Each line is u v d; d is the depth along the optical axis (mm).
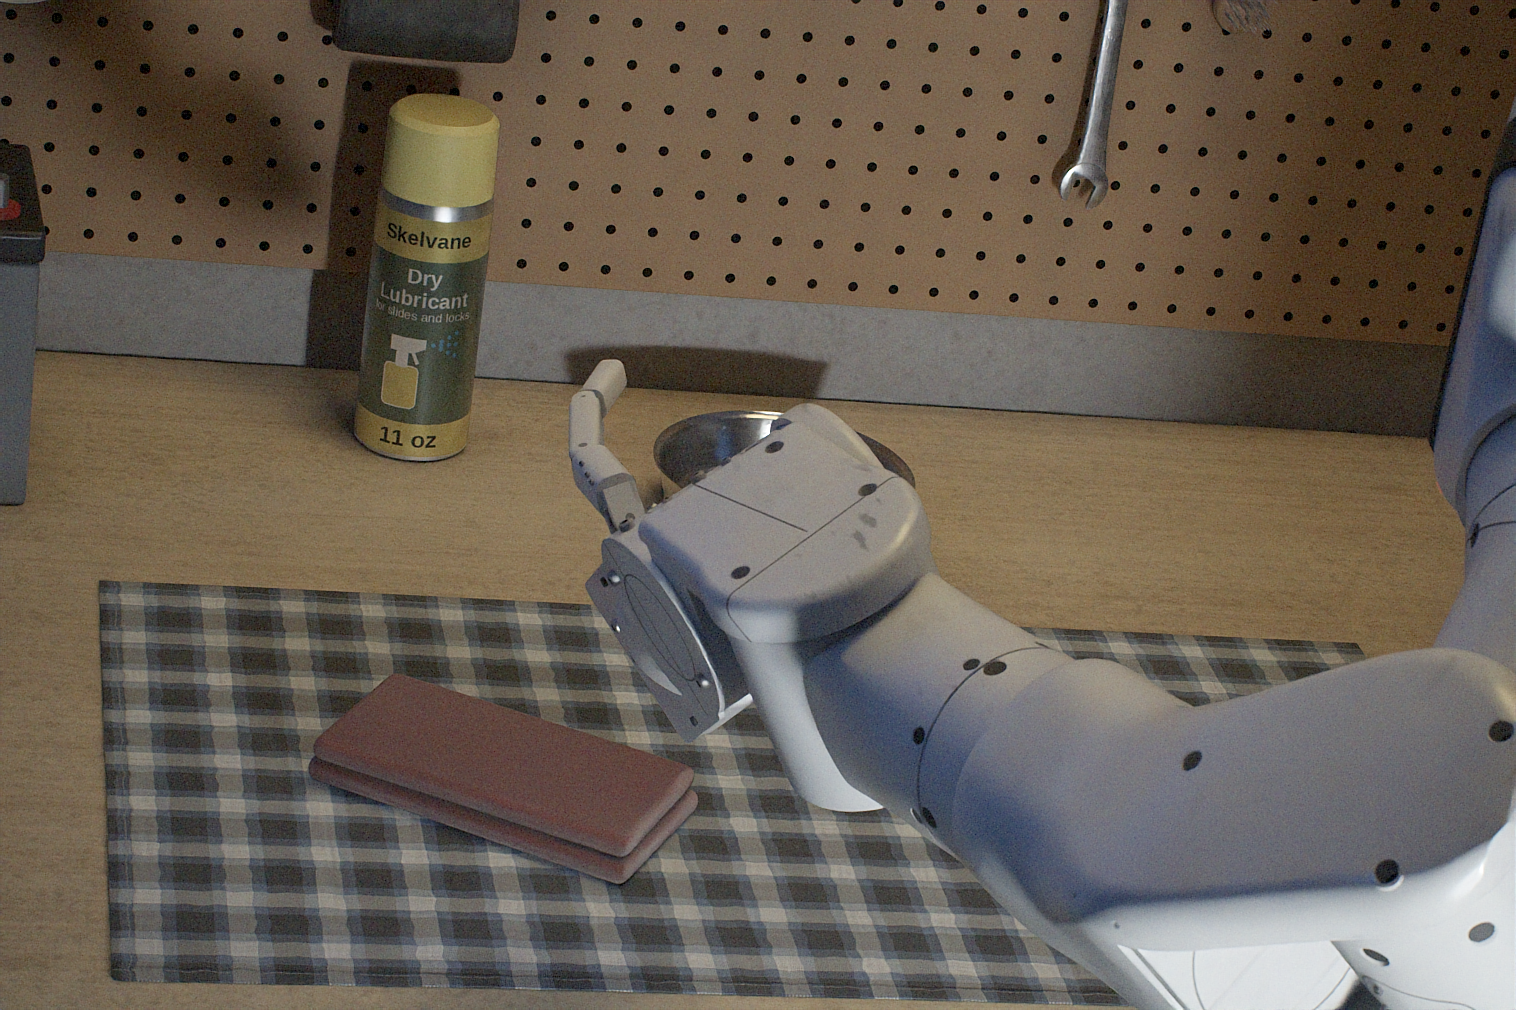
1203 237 2255
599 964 1654
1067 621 2044
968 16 2167
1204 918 1054
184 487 2040
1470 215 2280
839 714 1240
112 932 1621
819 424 1344
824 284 2226
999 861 1154
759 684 1271
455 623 1935
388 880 1693
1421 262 2288
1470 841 1013
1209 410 2335
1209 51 2203
